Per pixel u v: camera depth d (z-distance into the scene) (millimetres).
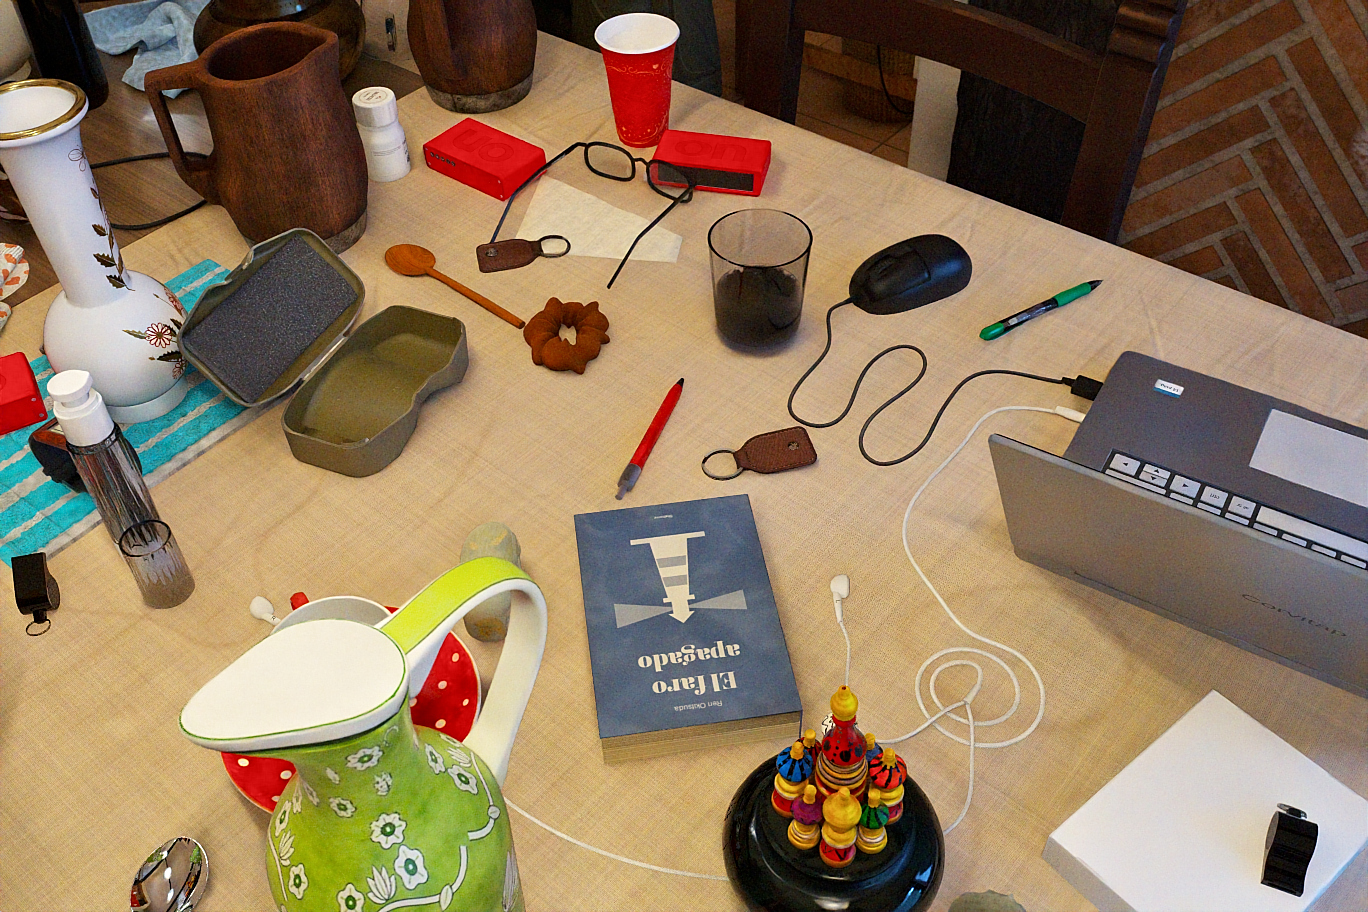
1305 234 2033
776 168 1227
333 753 459
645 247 1138
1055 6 1960
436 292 1097
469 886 527
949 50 1252
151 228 1174
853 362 1020
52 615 850
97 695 803
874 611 839
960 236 1140
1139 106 1126
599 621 801
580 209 1184
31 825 739
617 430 968
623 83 1205
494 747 573
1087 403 980
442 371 971
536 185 1215
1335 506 879
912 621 833
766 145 1207
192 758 769
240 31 1074
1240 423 940
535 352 1020
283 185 1064
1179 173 2114
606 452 952
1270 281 2117
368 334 1023
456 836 523
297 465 948
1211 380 975
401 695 469
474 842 530
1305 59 1882
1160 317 1052
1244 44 1925
